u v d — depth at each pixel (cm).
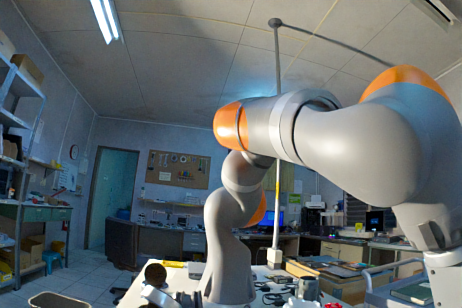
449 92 162.5
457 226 11.8
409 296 44.5
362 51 185.7
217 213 78.5
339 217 357.7
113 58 235.6
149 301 42.8
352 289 72.5
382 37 159.8
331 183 400.3
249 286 73.0
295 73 244.3
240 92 301.6
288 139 32.1
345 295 71.5
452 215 12.2
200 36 200.7
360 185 17.6
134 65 250.8
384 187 15.3
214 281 71.0
